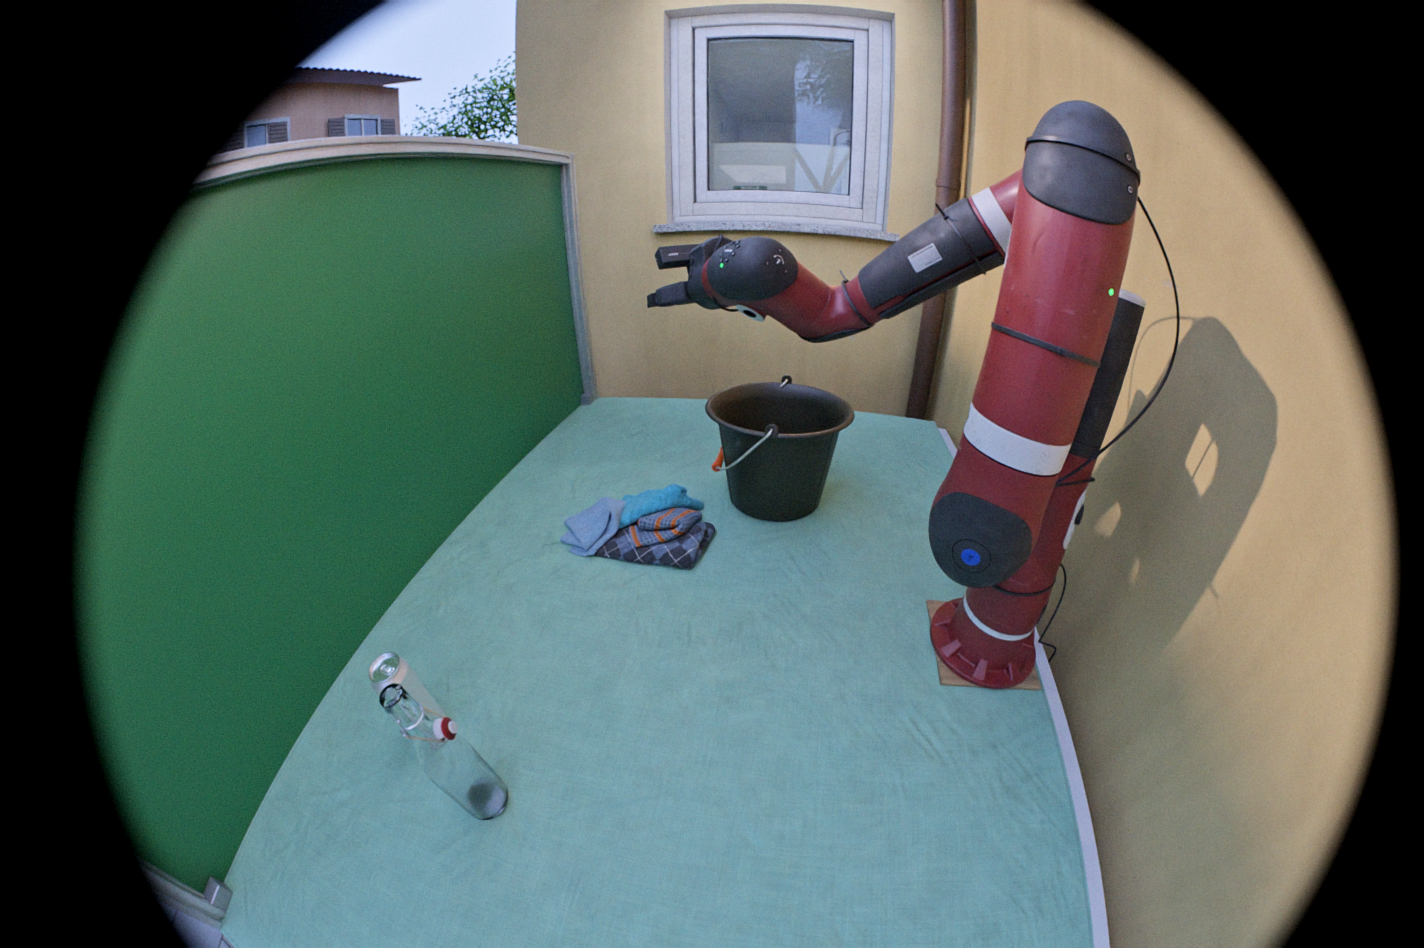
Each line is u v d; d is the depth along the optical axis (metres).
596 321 1.689
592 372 1.597
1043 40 0.429
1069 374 0.295
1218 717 0.342
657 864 0.503
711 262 0.534
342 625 0.694
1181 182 0.298
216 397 0.364
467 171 0.733
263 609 0.507
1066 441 0.337
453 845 0.491
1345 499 0.174
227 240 0.281
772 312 0.557
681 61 1.015
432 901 0.425
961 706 0.673
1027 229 0.258
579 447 1.346
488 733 0.632
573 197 1.156
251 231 0.316
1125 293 0.336
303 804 0.481
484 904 0.437
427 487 0.913
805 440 0.882
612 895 0.469
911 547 0.979
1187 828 0.342
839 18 0.833
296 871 0.396
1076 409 0.315
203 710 0.373
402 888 0.429
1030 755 0.595
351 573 0.713
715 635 0.794
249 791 0.437
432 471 0.922
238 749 0.431
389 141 0.464
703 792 0.581
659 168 1.267
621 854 0.511
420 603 0.839
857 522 1.047
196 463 0.352
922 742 0.630
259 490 0.481
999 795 0.553
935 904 0.449
